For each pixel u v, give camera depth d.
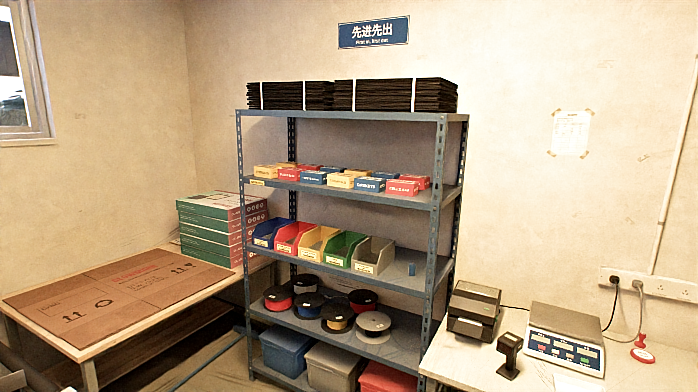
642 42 1.491
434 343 1.592
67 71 2.145
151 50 2.573
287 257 2.020
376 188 1.730
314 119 2.354
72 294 1.998
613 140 1.601
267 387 2.335
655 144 1.533
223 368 2.499
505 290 1.960
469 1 1.776
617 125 1.584
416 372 1.747
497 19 1.732
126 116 2.479
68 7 2.110
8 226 1.996
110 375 2.159
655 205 1.572
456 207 1.993
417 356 1.847
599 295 1.744
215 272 2.311
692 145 1.476
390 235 2.243
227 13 2.540
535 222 1.822
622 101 1.559
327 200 2.427
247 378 2.410
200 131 2.912
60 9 2.077
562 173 1.722
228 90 2.677
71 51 2.150
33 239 2.104
